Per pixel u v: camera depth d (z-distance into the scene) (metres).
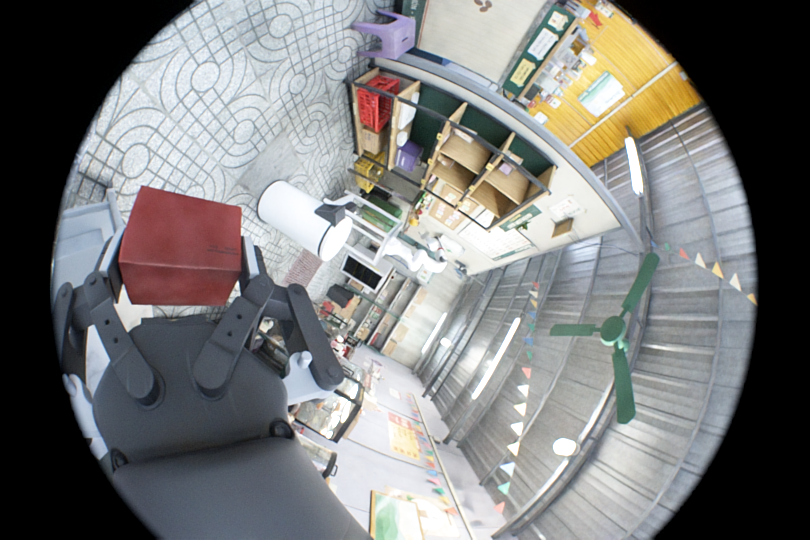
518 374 2.285
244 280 0.095
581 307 1.866
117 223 0.159
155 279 0.057
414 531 0.729
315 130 1.142
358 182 2.331
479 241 2.821
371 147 1.673
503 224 1.648
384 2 0.482
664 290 0.864
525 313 2.485
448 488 1.343
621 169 1.718
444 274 5.981
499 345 3.035
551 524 0.629
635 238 0.995
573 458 0.824
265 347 1.965
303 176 1.396
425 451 1.894
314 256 2.560
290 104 0.786
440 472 1.565
